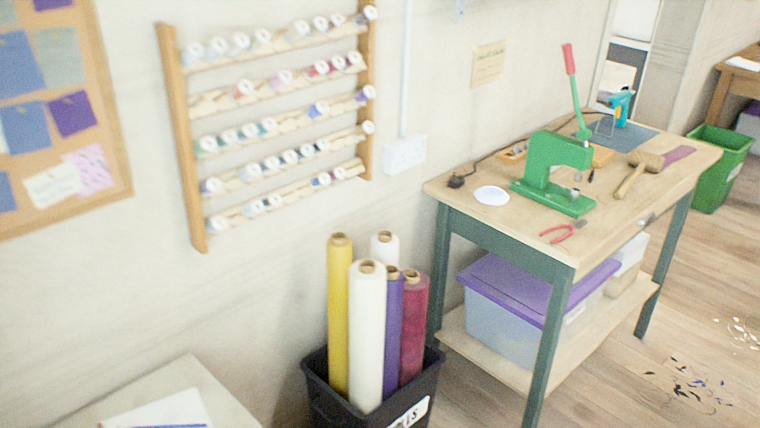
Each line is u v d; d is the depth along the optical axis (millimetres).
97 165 1149
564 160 1760
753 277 3046
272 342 1740
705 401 2362
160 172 1265
